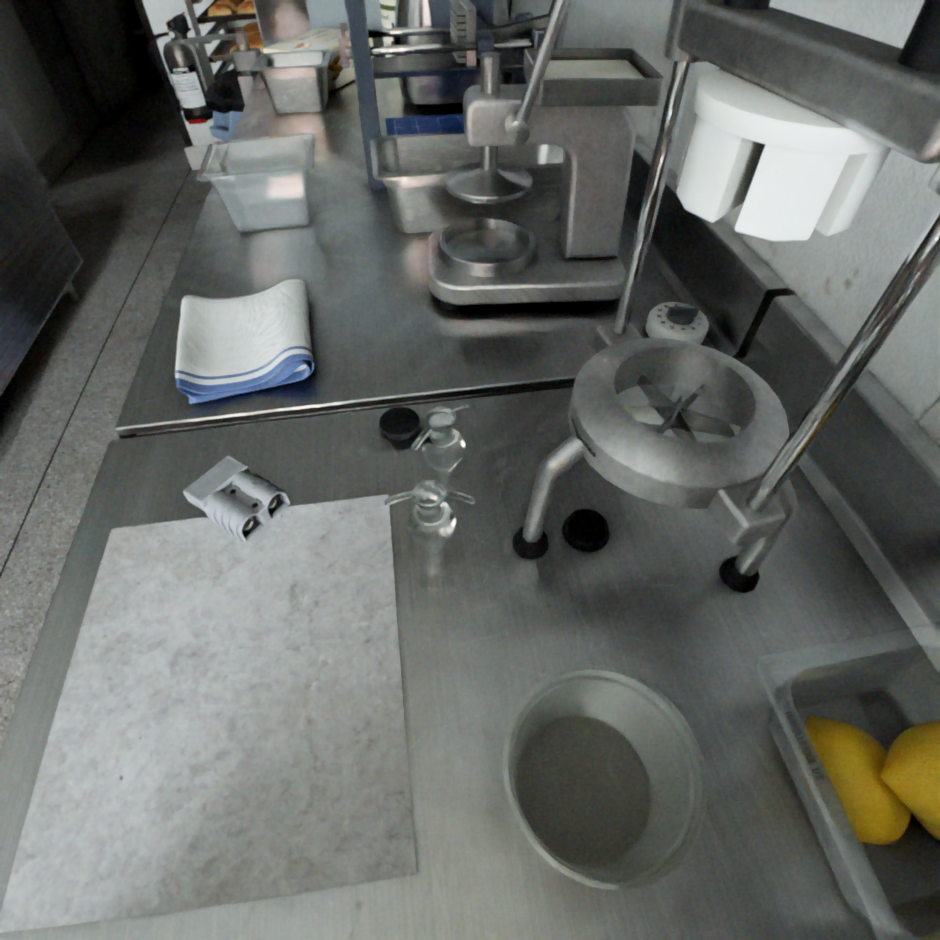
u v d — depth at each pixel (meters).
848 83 0.193
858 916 0.305
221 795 0.350
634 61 0.599
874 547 0.460
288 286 0.702
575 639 0.421
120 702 0.388
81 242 2.728
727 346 0.644
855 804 0.301
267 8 1.560
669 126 0.316
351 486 0.521
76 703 0.387
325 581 0.453
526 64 0.594
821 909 0.308
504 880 0.322
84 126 3.709
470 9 0.814
